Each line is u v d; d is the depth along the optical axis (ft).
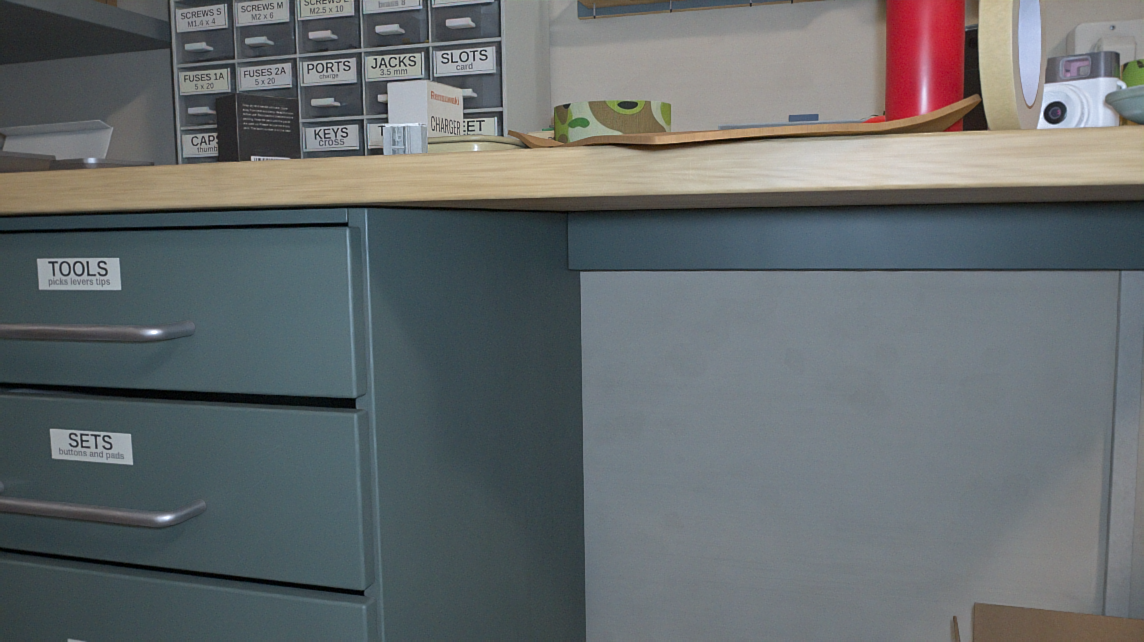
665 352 3.824
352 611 2.194
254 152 3.211
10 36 3.923
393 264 2.275
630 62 3.743
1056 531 3.458
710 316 3.755
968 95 2.781
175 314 2.254
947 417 3.530
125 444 2.338
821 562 3.726
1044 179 1.584
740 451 3.776
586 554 4.017
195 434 2.273
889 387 3.581
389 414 2.266
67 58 4.548
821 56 3.529
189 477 2.292
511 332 3.064
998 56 1.642
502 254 2.976
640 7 3.650
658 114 2.576
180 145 3.782
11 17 3.579
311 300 2.139
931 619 3.623
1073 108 1.883
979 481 3.520
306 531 2.208
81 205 2.182
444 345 2.565
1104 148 1.552
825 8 3.506
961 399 3.509
